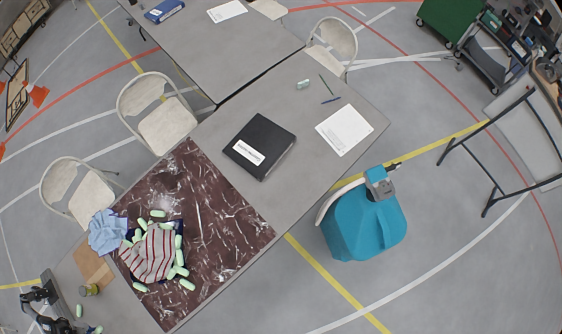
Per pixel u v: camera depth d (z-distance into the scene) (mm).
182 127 1585
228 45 1446
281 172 1179
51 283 909
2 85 2416
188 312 963
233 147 1195
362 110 1295
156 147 1537
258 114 1258
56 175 1203
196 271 1025
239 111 1284
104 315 928
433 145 2045
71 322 640
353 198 1241
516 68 2547
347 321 1587
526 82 941
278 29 1496
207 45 1449
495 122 1376
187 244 1063
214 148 1216
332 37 1611
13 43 2481
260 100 1307
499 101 1240
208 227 1090
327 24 1582
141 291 983
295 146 1222
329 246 1722
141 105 1448
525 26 1997
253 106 1294
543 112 917
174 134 1569
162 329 928
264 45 1444
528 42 1486
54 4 3091
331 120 1270
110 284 985
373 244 1254
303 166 1189
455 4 1903
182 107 1632
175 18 1561
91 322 905
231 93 1322
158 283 1000
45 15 2907
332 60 1777
